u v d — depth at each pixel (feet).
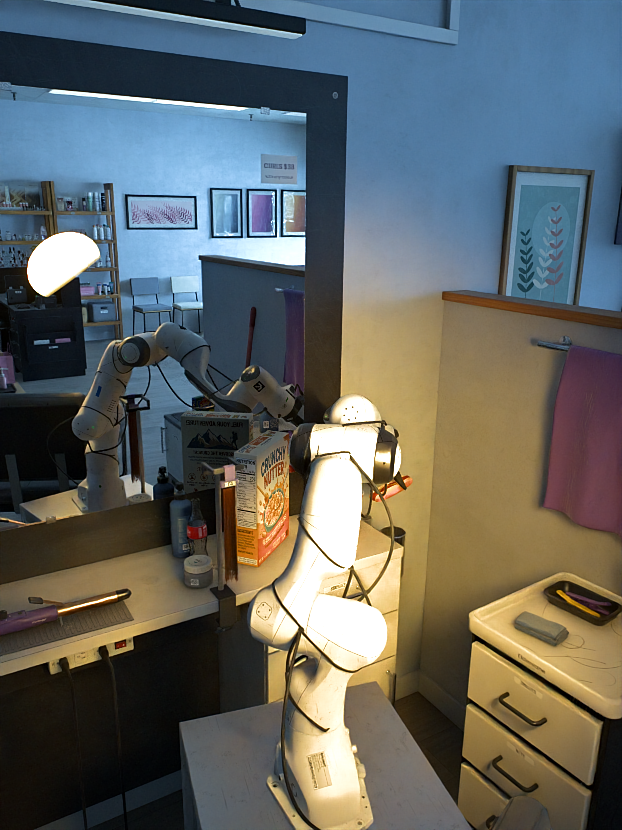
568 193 7.810
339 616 3.912
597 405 5.518
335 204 6.242
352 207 6.447
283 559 5.996
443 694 8.201
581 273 8.205
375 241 6.674
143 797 6.920
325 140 6.031
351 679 6.370
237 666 6.417
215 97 5.448
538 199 7.595
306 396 6.604
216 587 5.496
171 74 5.235
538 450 6.479
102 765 6.469
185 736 4.721
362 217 6.530
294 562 4.043
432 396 7.568
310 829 3.985
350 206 6.433
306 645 3.942
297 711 4.098
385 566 4.331
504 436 6.826
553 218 7.788
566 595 5.607
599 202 8.161
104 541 5.912
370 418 4.558
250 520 5.749
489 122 7.022
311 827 3.628
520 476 6.719
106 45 4.957
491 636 5.143
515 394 6.626
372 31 6.083
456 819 4.100
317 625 3.915
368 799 4.197
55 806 6.320
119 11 4.741
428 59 6.467
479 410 7.075
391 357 7.135
